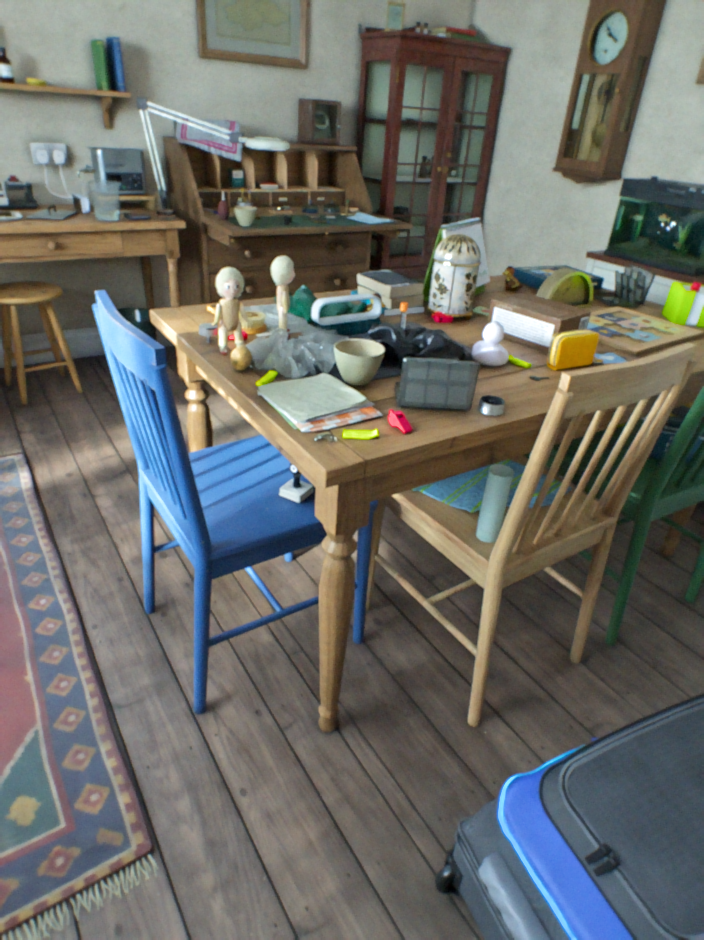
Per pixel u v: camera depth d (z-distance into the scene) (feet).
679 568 6.464
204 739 4.401
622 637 5.529
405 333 4.560
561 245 11.082
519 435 4.085
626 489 4.386
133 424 4.476
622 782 3.016
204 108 9.827
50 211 8.479
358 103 11.169
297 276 10.378
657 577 6.308
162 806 3.945
